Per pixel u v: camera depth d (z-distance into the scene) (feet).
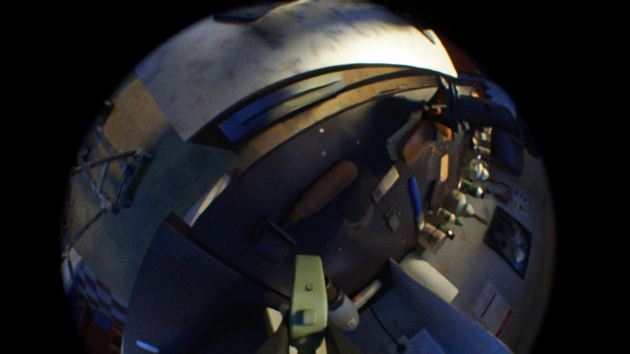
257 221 0.647
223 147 1.136
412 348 1.253
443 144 0.847
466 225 1.518
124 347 0.530
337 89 1.948
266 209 0.635
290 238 0.665
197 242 0.601
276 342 0.309
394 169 0.775
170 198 2.420
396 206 0.981
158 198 2.251
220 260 0.691
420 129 0.544
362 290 1.344
